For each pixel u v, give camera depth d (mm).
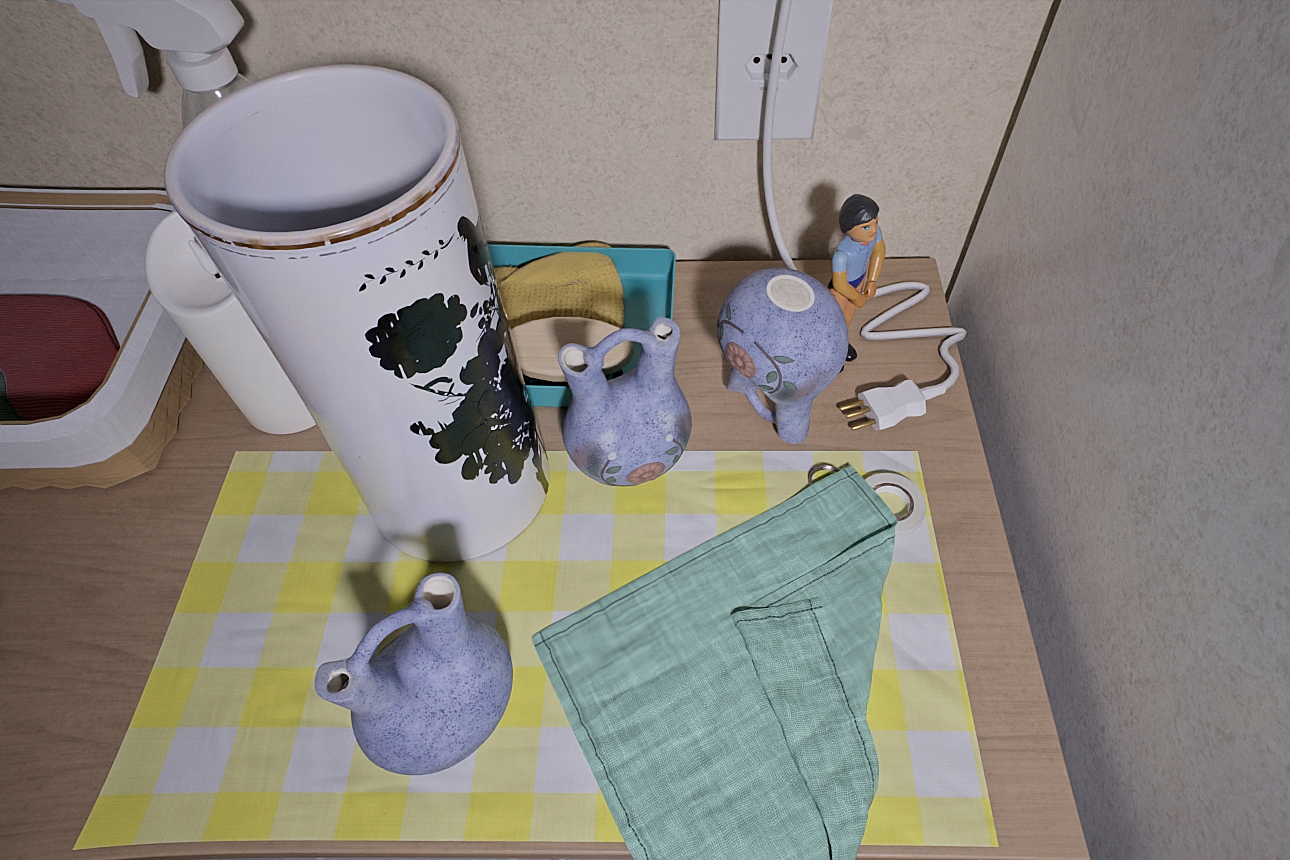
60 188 688
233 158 390
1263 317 347
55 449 529
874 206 531
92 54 593
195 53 497
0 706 505
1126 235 453
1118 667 461
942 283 759
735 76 587
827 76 594
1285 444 335
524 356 606
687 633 517
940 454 595
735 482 582
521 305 676
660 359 500
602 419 515
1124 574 455
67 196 647
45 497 588
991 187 651
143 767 480
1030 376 576
